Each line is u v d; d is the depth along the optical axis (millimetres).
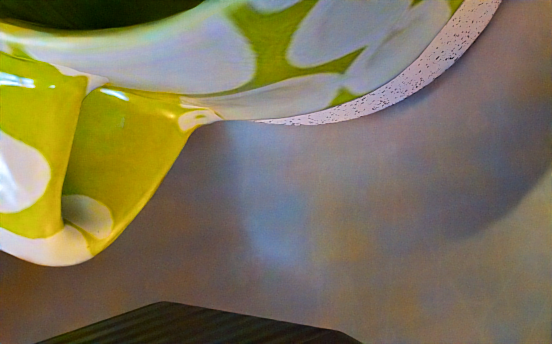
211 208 285
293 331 66
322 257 277
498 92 269
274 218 281
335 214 277
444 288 270
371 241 274
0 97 197
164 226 287
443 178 271
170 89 204
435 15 226
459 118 271
